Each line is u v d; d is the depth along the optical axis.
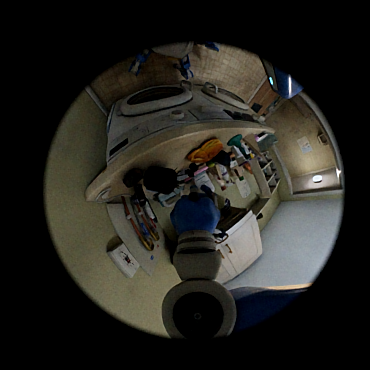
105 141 0.252
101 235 0.121
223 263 0.454
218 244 0.473
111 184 0.162
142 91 0.186
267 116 1.014
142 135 0.184
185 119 0.214
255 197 0.941
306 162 0.659
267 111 0.877
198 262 0.062
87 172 0.129
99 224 0.134
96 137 0.168
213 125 0.201
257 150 0.314
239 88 0.405
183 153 0.271
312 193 0.362
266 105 0.677
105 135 0.246
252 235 0.528
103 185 0.136
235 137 0.285
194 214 0.117
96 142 0.174
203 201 0.129
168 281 0.239
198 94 0.281
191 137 0.199
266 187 0.834
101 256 0.080
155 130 0.193
